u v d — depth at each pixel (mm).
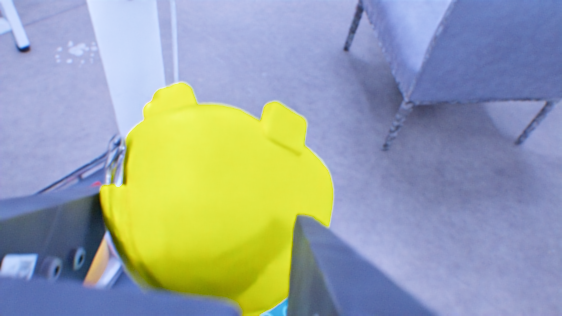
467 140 1923
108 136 1680
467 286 1487
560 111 2129
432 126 1950
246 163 151
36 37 1969
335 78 2066
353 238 1543
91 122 1711
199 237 139
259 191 155
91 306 57
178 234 135
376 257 1509
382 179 1725
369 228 1578
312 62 2117
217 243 143
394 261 1509
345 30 2317
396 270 1488
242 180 149
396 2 1701
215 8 2286
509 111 2081
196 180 137
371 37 2308
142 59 787
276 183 161
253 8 2331
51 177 1537
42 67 1859
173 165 135
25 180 1516
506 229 1655
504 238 1628
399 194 1691
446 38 1366
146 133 141
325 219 185
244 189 149
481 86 1567
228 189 144
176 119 141
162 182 134
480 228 1642
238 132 150
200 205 138
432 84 1522
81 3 2162
